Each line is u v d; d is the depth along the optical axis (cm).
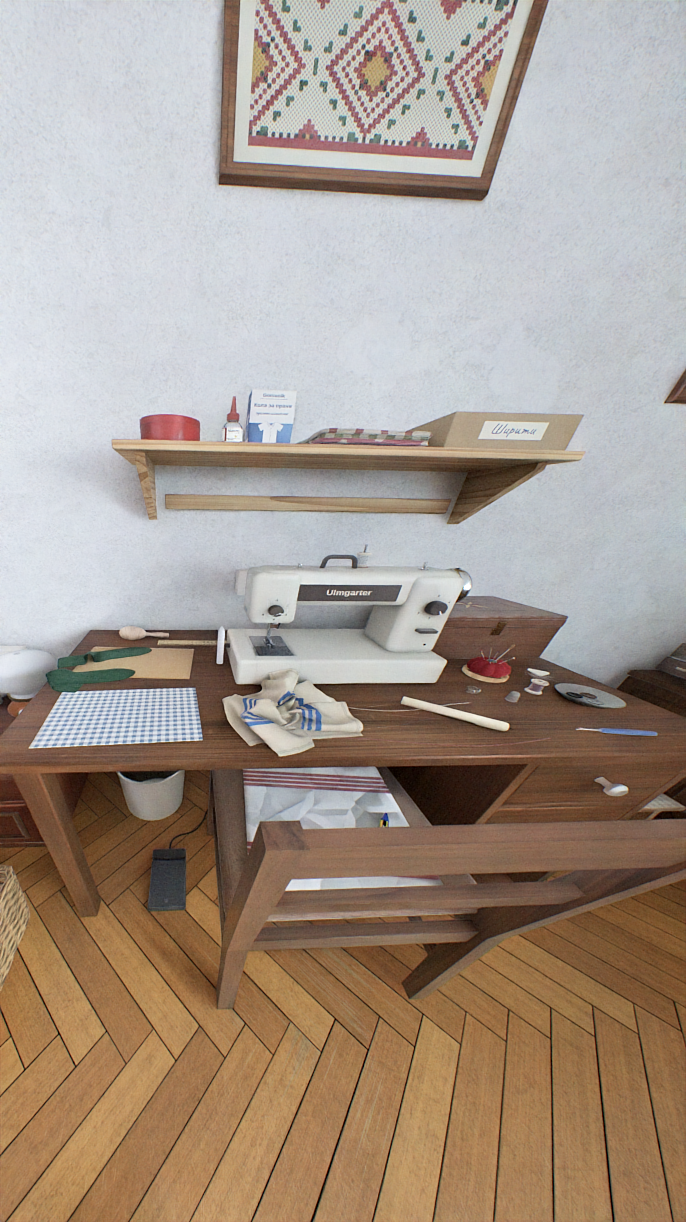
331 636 71.6
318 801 66.0
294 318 59.7
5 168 49.5
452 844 23.9
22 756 44.1
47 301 57.3
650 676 103.2
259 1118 52.0
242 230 53.7
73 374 62.9
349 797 67.0
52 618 91.5
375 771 73.9
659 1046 59.8
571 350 63.7
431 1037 60.4
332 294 58.2
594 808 58.8
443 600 58.0
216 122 47.9
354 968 69.4
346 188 51.3
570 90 47.6
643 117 49.1
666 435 72.4
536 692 61.6
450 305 59.6
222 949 53.0
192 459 63.0
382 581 56.6
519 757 45.8
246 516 78.4
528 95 47.7
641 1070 57.1
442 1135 50.8
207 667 70.3
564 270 57.7
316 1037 60.1
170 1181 47.0
